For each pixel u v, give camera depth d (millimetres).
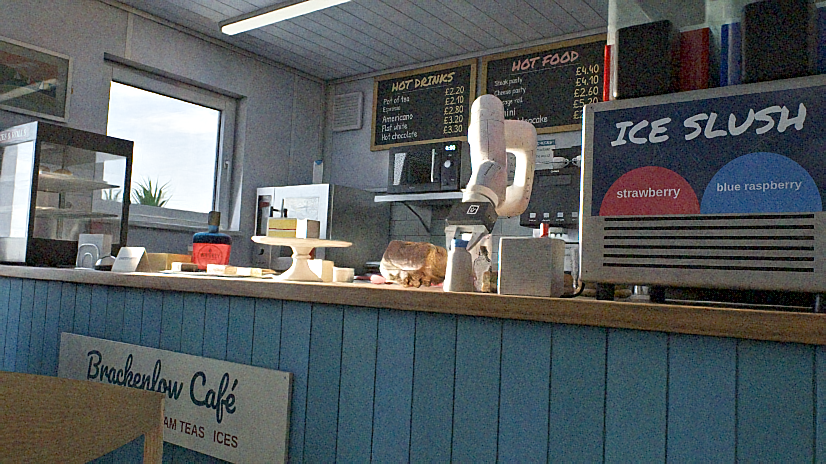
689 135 1100
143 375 1889
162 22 3756
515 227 3797
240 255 4203
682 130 1107
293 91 4568
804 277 984
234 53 4171
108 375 2000
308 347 1523
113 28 3537
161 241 3760
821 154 984
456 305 1251
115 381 1974
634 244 1140
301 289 1504
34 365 2314
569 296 1235
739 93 1060
